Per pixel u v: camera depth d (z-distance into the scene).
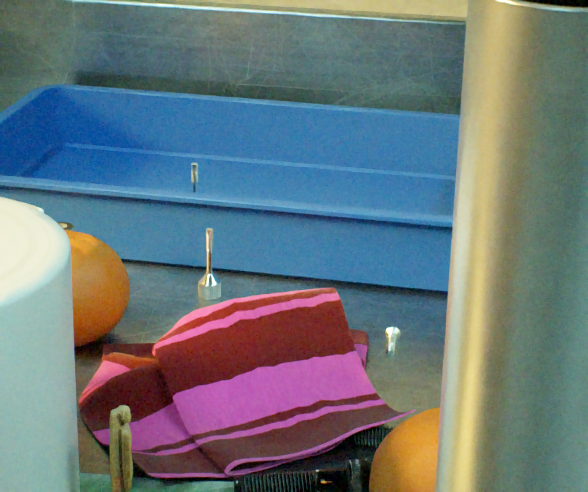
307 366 0.620
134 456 0.563
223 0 0.924
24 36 0.943
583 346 0.270
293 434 0.589
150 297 0.726
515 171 0.259
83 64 0.943
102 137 0.934
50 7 0.932
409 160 0.896
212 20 0.916
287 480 0.545
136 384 0.609
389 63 0.907
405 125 0.887
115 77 0.943
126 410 0.504
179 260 0.759
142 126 0.925
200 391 0.605
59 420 0.505
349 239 0.734
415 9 0.905
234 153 0.919
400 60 0.905
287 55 0.917
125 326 0.694
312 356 0.624
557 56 0.248
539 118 0.254
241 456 0.566
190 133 0.920
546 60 0.249
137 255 0.763
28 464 0.489
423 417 0.513
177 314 0.708
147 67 0.936
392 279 0.737
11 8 0.937
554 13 0.246
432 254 0.727
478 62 0.260
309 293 0.638
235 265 0.753
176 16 0.919
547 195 0.258
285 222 0.738
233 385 0.607
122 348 0.668
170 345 0.616
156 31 0.926
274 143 0.910
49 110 0.928
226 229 0.746
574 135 0.253
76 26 0.934
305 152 0.908
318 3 0.914
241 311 0.625
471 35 0.262
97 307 0.650
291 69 0.920
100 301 0.651
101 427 0.598
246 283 0.745
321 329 0.631
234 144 0.916
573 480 0.283
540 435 0.278
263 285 0.743
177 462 0.567
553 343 0.270
